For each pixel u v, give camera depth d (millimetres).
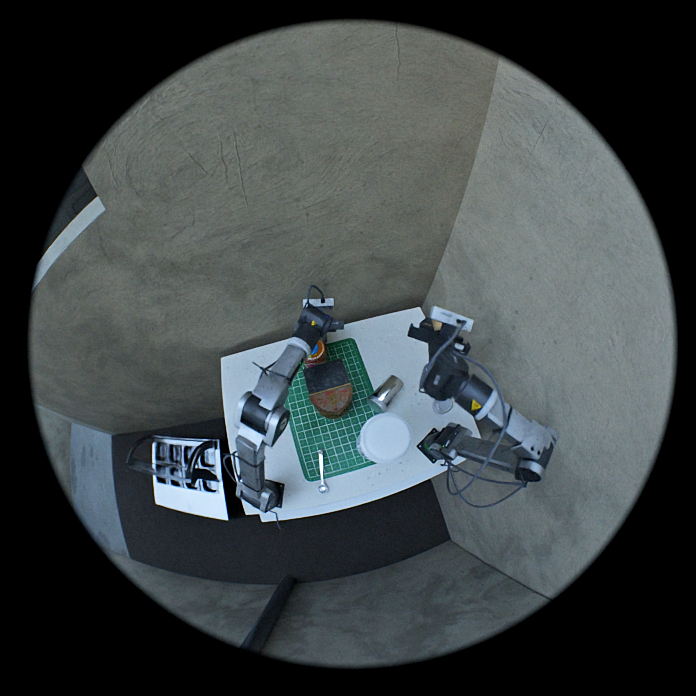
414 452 615
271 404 364
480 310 599
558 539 238
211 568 785
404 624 338
